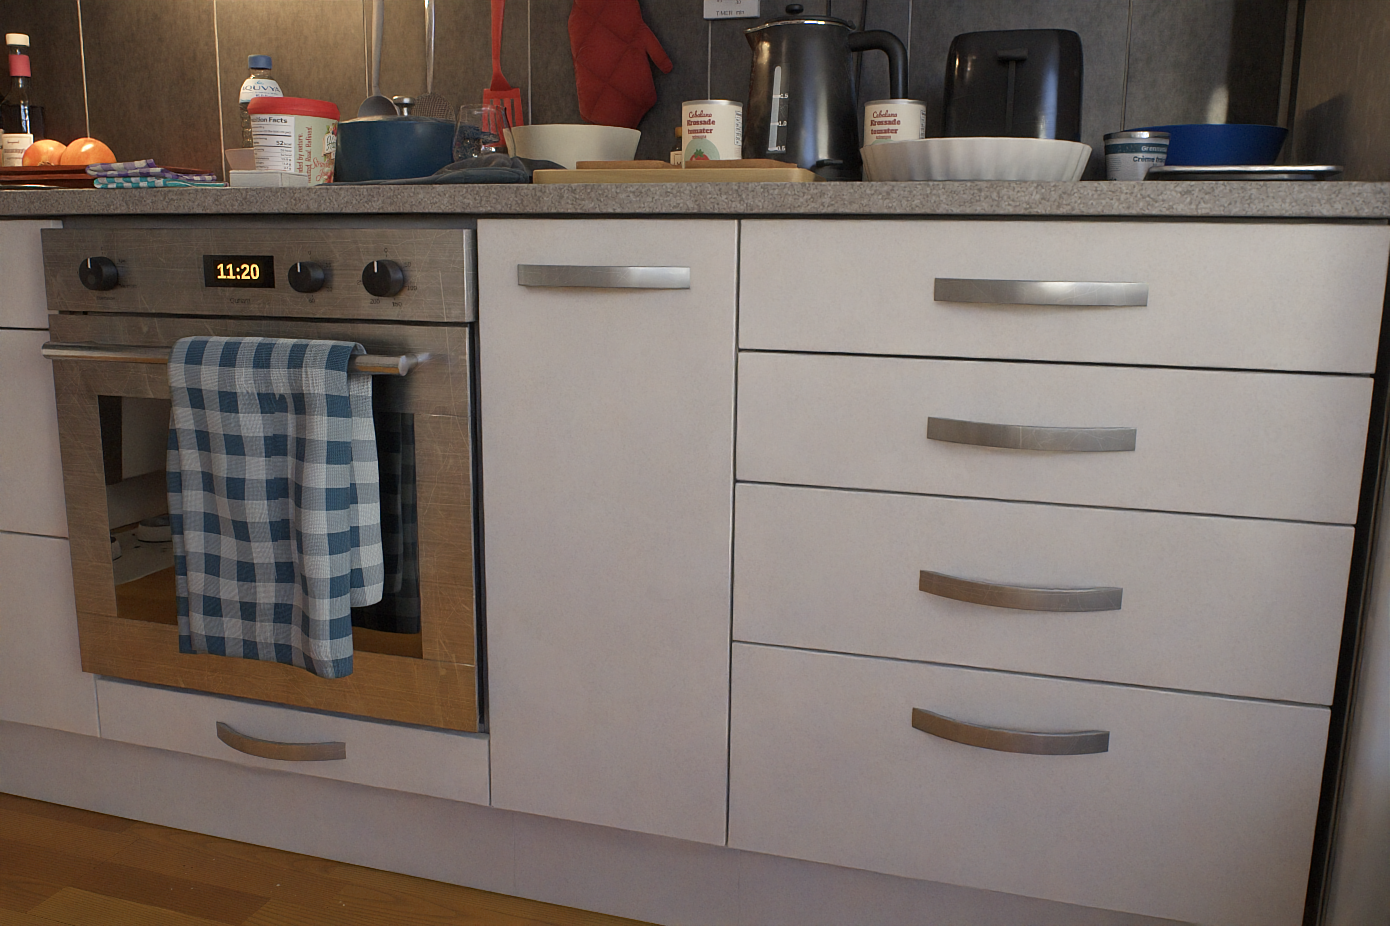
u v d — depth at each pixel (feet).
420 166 5.138
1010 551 3.714
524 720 4.384
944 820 3.947
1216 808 3.662
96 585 4.820
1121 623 3.649
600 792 4.340
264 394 4.101
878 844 4.037
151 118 6.700
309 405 4.010
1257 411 3.417
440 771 4.545
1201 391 3.454
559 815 4.414
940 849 3.971
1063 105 4.240
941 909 4.227
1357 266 3.267
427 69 5.938
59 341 4.645
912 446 3.748
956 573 3.780
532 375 4.112
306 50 6.315
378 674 4.462
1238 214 3.268
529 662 4.331
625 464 4.066
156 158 6.739
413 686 4.423
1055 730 3.775
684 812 4.247
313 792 5.016
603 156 5.035
